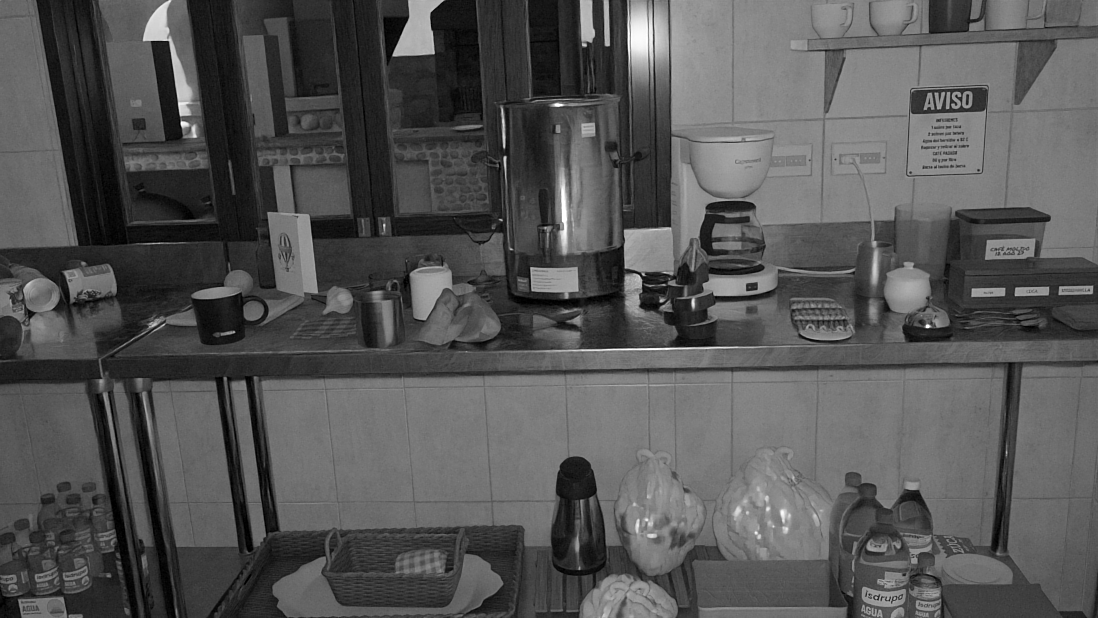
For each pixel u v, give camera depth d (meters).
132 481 2.579
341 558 2.305
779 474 2.215
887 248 1.940
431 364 1.752
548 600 2.231
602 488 2.472
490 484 2.498
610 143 1.990
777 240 2.235
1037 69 2.021
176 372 1.797
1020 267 1.841
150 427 1.867
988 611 1.924
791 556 2.170
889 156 2.203
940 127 2.175
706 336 1.750
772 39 2.159
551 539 2.347
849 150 2.182
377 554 2.356
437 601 2.194
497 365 1.742
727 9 2.151
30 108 2.339
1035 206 2.205
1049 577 2.434
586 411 2.422
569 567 2.311
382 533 2.466
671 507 2.249
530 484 2.487
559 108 1.923
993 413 2.338
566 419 2.435
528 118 1.944
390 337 1.769
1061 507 2.385
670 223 2.295
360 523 2.555
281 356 1.772
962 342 1.663
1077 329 1.697
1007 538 2.332
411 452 2.490
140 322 2.044
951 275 1.919
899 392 2.343
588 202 1.982
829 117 2.192
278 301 2.097
